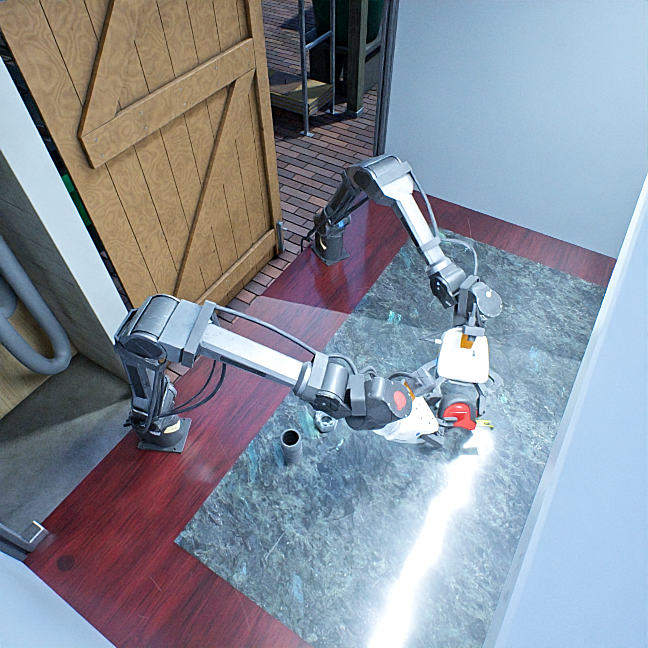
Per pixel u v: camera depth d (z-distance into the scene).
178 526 0.916
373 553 0.882
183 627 0.812
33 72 1.165
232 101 1.787
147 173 1.596
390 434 0.796
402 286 1.310
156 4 1.380
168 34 1.454
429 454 1.003
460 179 1.473
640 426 0.140
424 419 0.820
